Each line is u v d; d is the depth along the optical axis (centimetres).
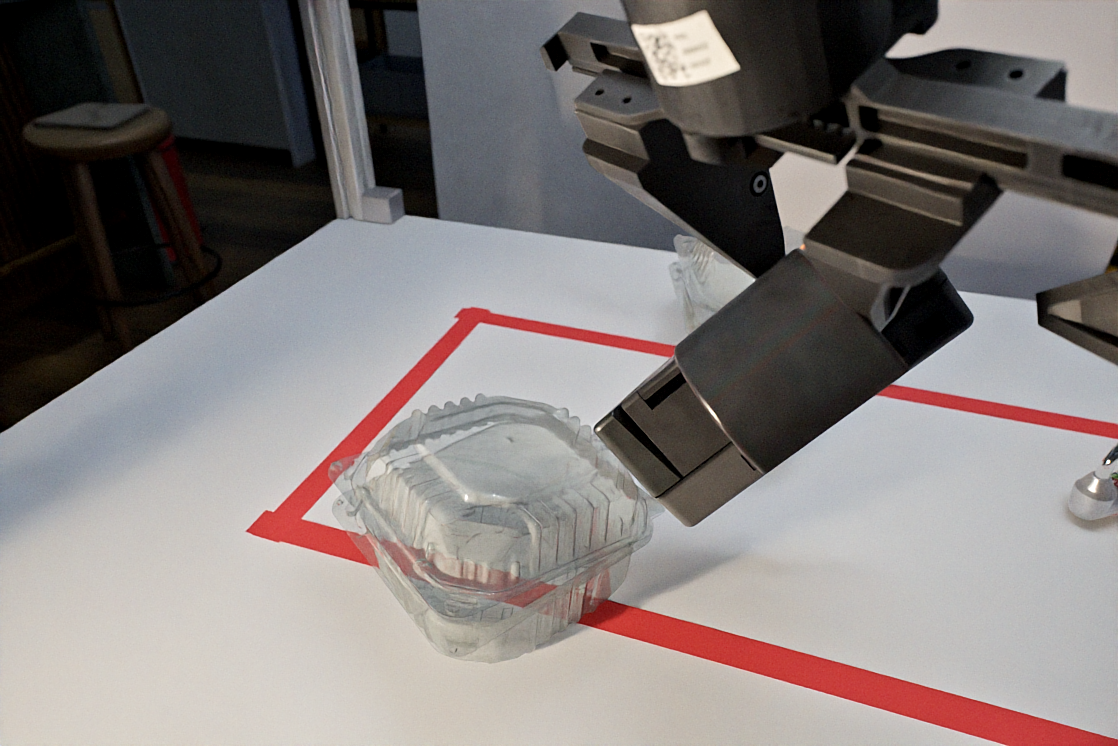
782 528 53.9
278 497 57.1
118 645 46.6
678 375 32.9
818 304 23.1
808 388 23.2
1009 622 47.3
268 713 42.7
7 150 234.9
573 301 81.9
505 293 83.5
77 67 226.5
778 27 16.0
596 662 45.1
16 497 57.5
